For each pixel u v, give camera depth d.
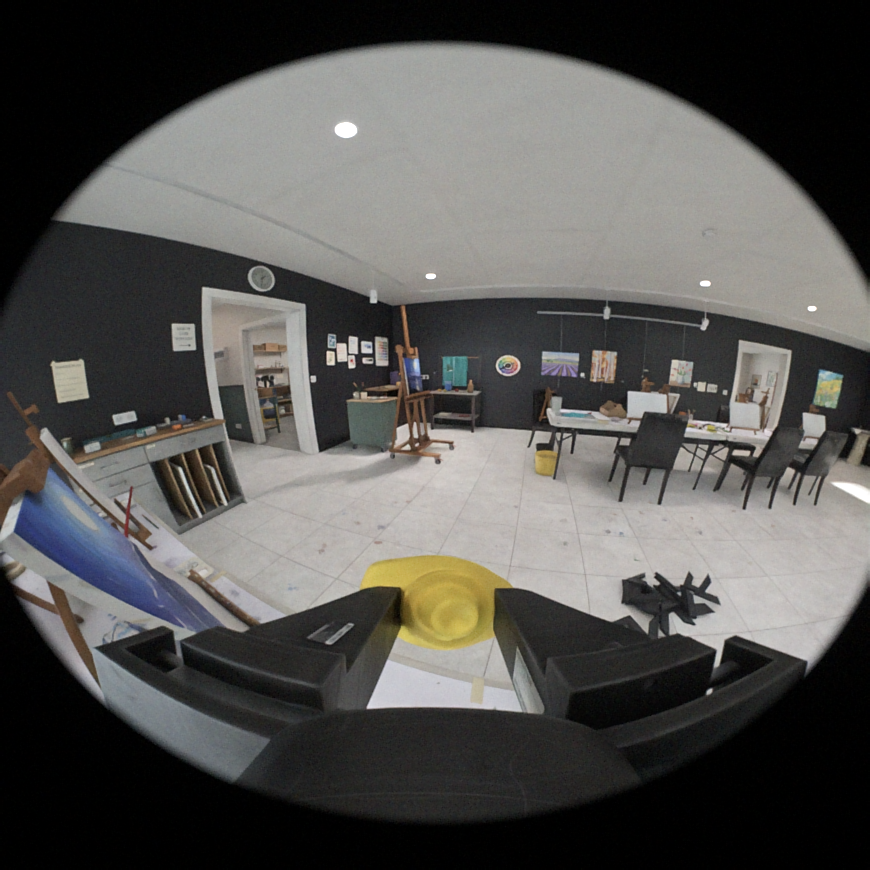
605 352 3.751
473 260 2.460
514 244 1.994
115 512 0.432
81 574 0.081
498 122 0.590
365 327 4.000
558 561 1.395
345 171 0.938
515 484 2.493
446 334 4.535
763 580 0.832
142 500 1.144
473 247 2.121
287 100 0.366
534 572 1.321
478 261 2.483
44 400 0.691
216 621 0.224
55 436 0.775
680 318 3.145
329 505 2.073
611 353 3.722
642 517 1.757
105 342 1.005
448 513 2.000
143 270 1.077
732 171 0.456
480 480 2.600
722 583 0.933
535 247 2.013
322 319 3.082
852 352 1.757
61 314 0.672
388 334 4.705
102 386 1.050
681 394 3.523
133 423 1.299
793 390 2.611
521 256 2.264
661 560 1.252
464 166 0.948
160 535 0.567
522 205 1.327
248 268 1.920
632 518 1.762
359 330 3.869
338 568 1.351
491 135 0.683
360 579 1.277
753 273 1.354
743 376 5.775
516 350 4.251
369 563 1.415
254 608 0.405
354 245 1.993
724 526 1.435
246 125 0.439
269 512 1.890
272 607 0.418
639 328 3.456
